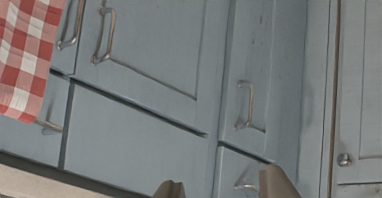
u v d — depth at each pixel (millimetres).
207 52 1743
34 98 1259
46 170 1373
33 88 1259
